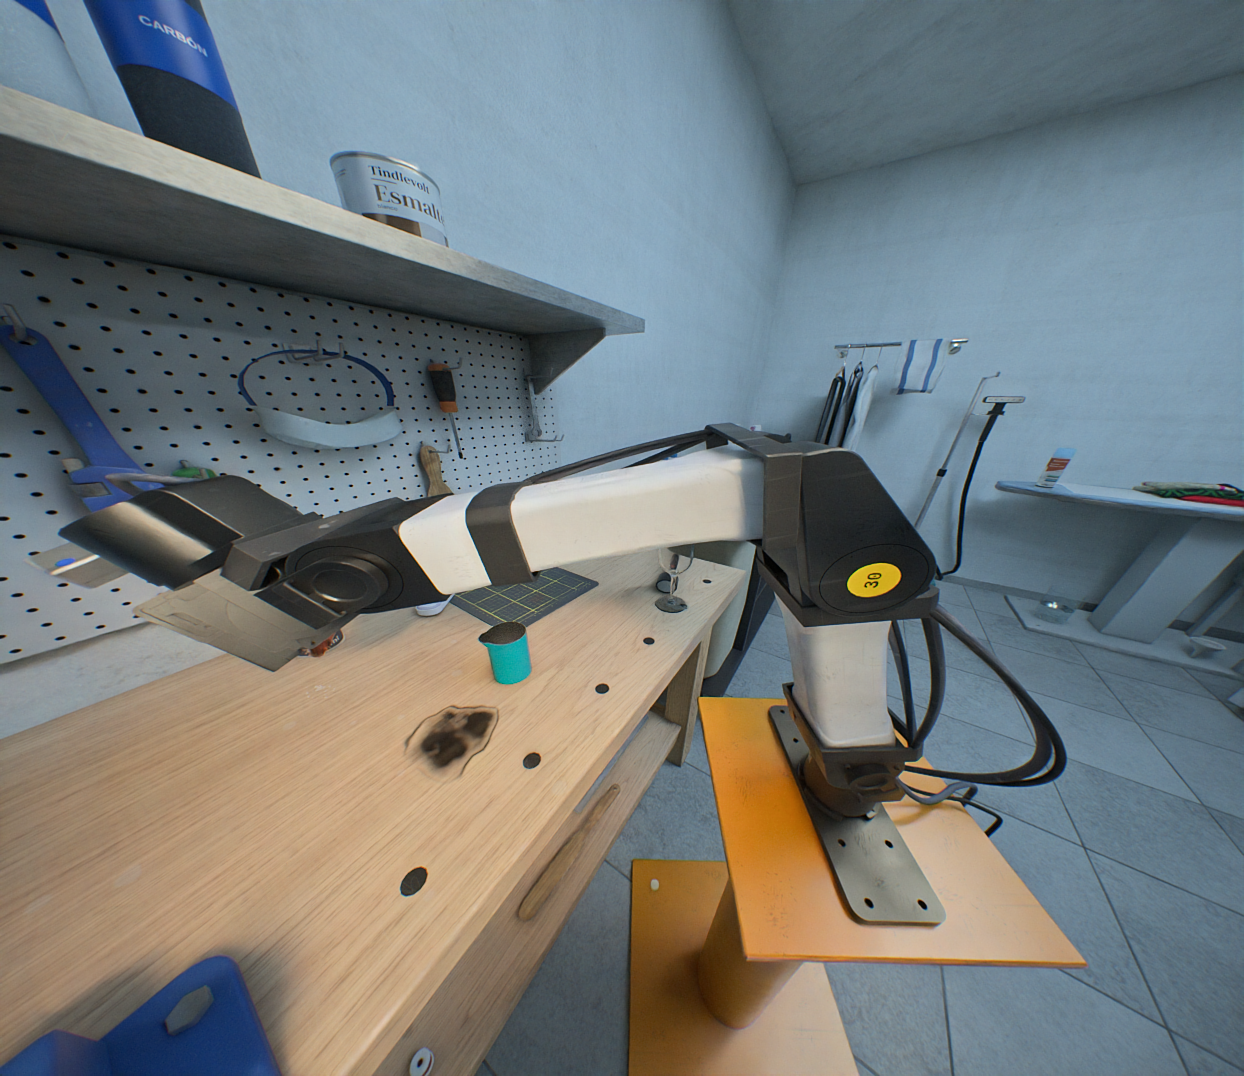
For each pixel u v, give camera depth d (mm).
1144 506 1415
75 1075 175
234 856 293
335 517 203
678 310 1276
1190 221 1361
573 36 690
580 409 1000
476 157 611
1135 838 918
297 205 286
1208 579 1476
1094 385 1634
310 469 525
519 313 574
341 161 382
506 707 438
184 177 240
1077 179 1451
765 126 1425
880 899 274
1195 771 1092
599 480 180
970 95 1321
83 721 409
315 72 440
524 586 716
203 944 246
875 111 1401
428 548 168
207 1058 198
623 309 1031
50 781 346
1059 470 1572
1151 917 776
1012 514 1956
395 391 588
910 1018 642
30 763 362
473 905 267
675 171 1050
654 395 1304
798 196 1904
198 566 175
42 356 324
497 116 620
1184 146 1310
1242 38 1100
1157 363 1523
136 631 447
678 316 1287
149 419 396
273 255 352
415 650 533
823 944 256
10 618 361
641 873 823
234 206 261
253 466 475
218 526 173
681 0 887
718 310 1540
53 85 231
